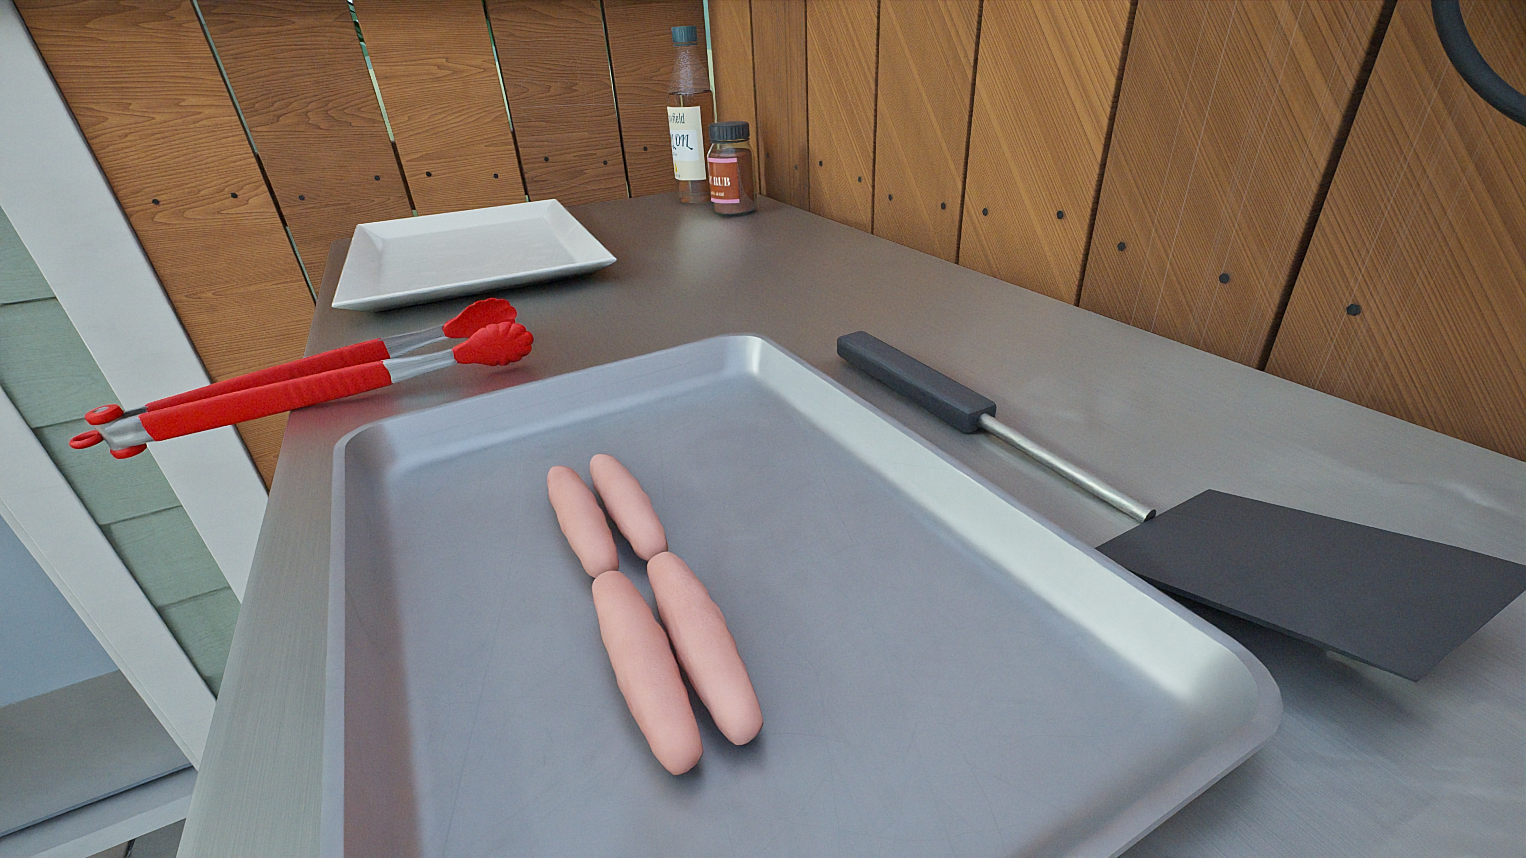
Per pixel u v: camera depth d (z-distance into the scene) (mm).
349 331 546
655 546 272
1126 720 208
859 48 705
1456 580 218
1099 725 207
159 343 874
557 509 294
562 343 500
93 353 850
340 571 252
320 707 230
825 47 758
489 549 296
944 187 646
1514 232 318
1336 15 355
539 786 200
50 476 884
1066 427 360
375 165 899
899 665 230
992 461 336
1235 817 183
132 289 840
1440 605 208
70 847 1122
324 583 284
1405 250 354
